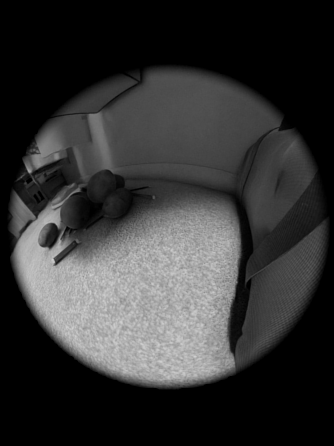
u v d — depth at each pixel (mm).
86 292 87
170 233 171
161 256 139
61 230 188
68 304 62
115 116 196
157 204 243
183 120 180
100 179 160
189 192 292
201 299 91
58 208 340
